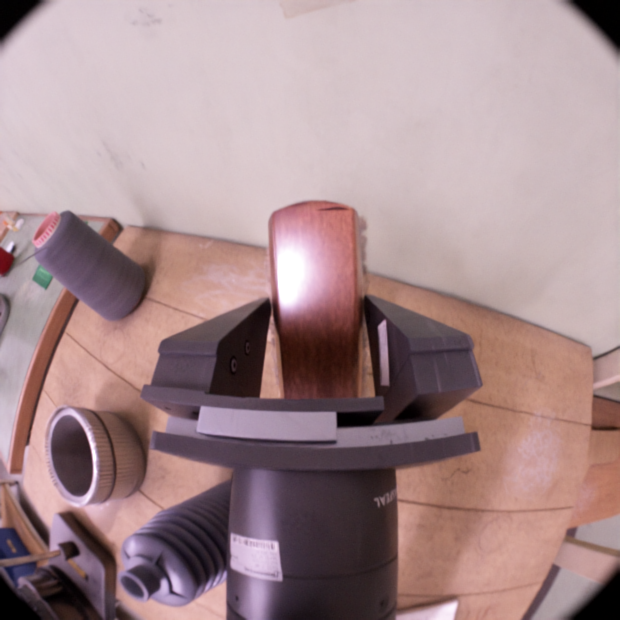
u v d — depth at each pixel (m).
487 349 0.246
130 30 0.081
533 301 0.223
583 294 0.168
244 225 0.309
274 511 0.054
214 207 0.291
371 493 0.059
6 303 0.352
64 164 0.264
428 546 0.164
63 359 0.294
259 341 0.141
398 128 0.137
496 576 0.121
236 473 0.071
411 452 0.056
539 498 0.156
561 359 0.222
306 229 0.138
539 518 0.143
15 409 0.237
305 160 0.191
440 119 0.118
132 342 0.294
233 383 0.097
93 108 0.159
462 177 0.149
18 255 0.447
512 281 0.215
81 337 0.307
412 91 0.109
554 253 0.156
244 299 0.303
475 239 0.195
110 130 0.192
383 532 0.053
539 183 0.116
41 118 0.160
